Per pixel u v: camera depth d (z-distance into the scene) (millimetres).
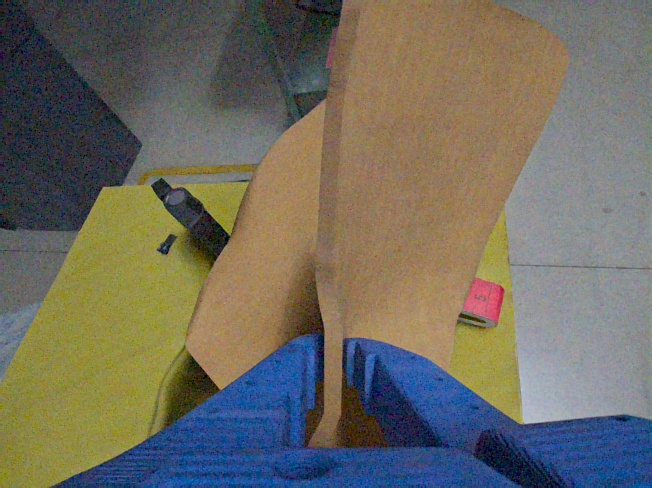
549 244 957
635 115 1080
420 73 74
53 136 1212
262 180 194
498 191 120
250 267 169
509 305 165
